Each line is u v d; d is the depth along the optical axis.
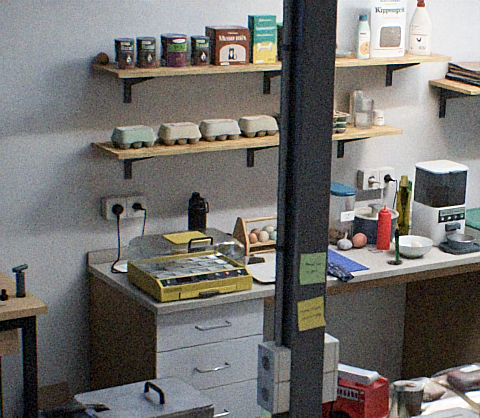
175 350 4.937
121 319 5.097
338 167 5.879
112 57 5.115
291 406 3.473
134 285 5.047
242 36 5.209
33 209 5.087
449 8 6.011
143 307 4.927
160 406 3.421
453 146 6.237
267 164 5.656
